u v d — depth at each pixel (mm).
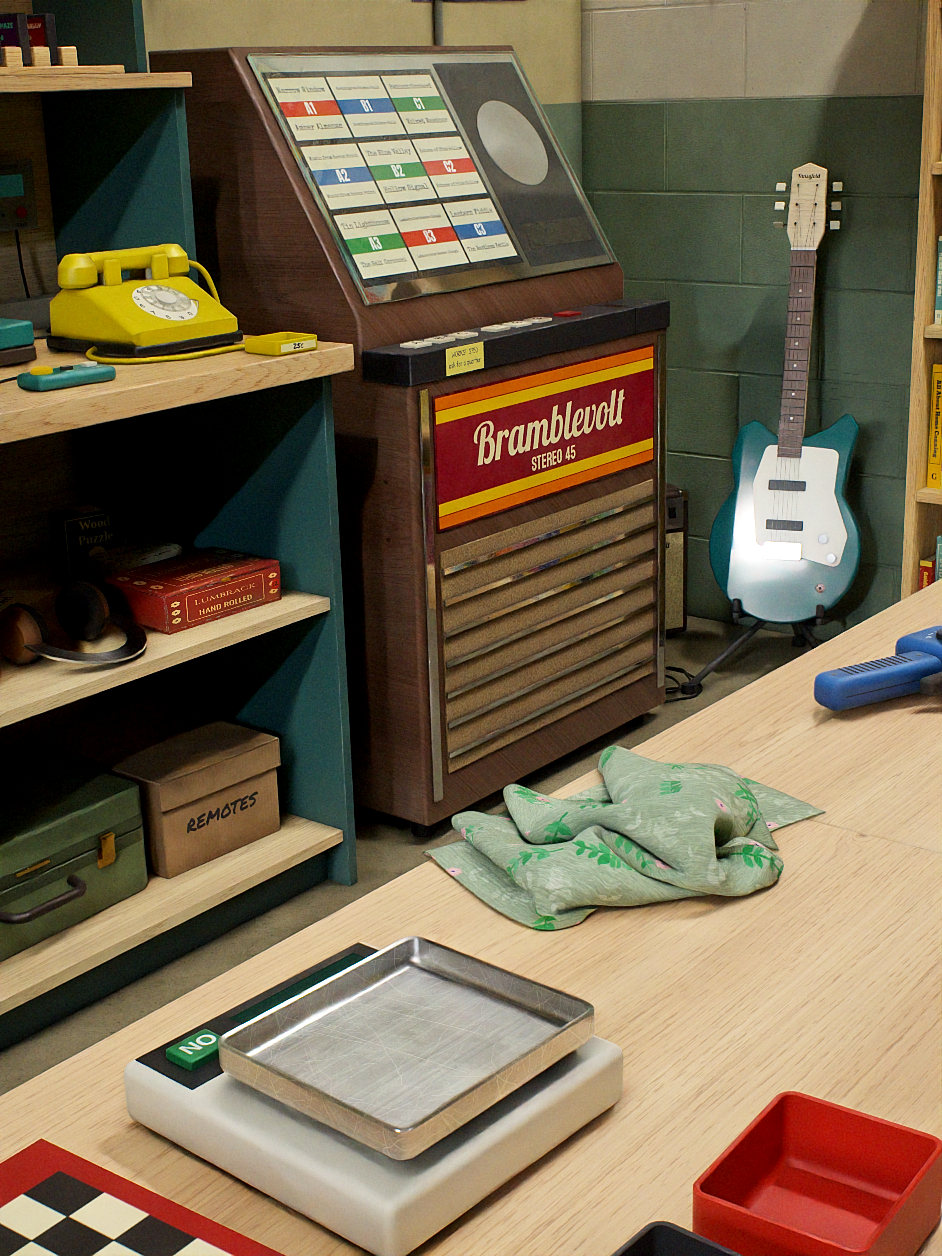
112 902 2639
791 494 3759
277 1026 857
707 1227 741
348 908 1095
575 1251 767
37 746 2875
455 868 1141
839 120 3754
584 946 1037
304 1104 791
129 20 2727
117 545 2908
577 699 3342
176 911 2621
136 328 2536
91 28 2784
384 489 2899
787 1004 966
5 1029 2442
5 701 2341
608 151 4129
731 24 3853
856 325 3848
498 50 3405
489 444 2996
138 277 2716
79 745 2841
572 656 3304
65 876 2553
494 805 3221
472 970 899
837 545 3730
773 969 1004
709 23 3885
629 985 991
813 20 3734
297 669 2860
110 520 2890
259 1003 910
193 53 2921
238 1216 799
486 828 1159
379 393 2853
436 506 2911
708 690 3789
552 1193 808
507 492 3059
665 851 1089
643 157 4074
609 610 3380
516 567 3115
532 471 3107
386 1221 747
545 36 3993
